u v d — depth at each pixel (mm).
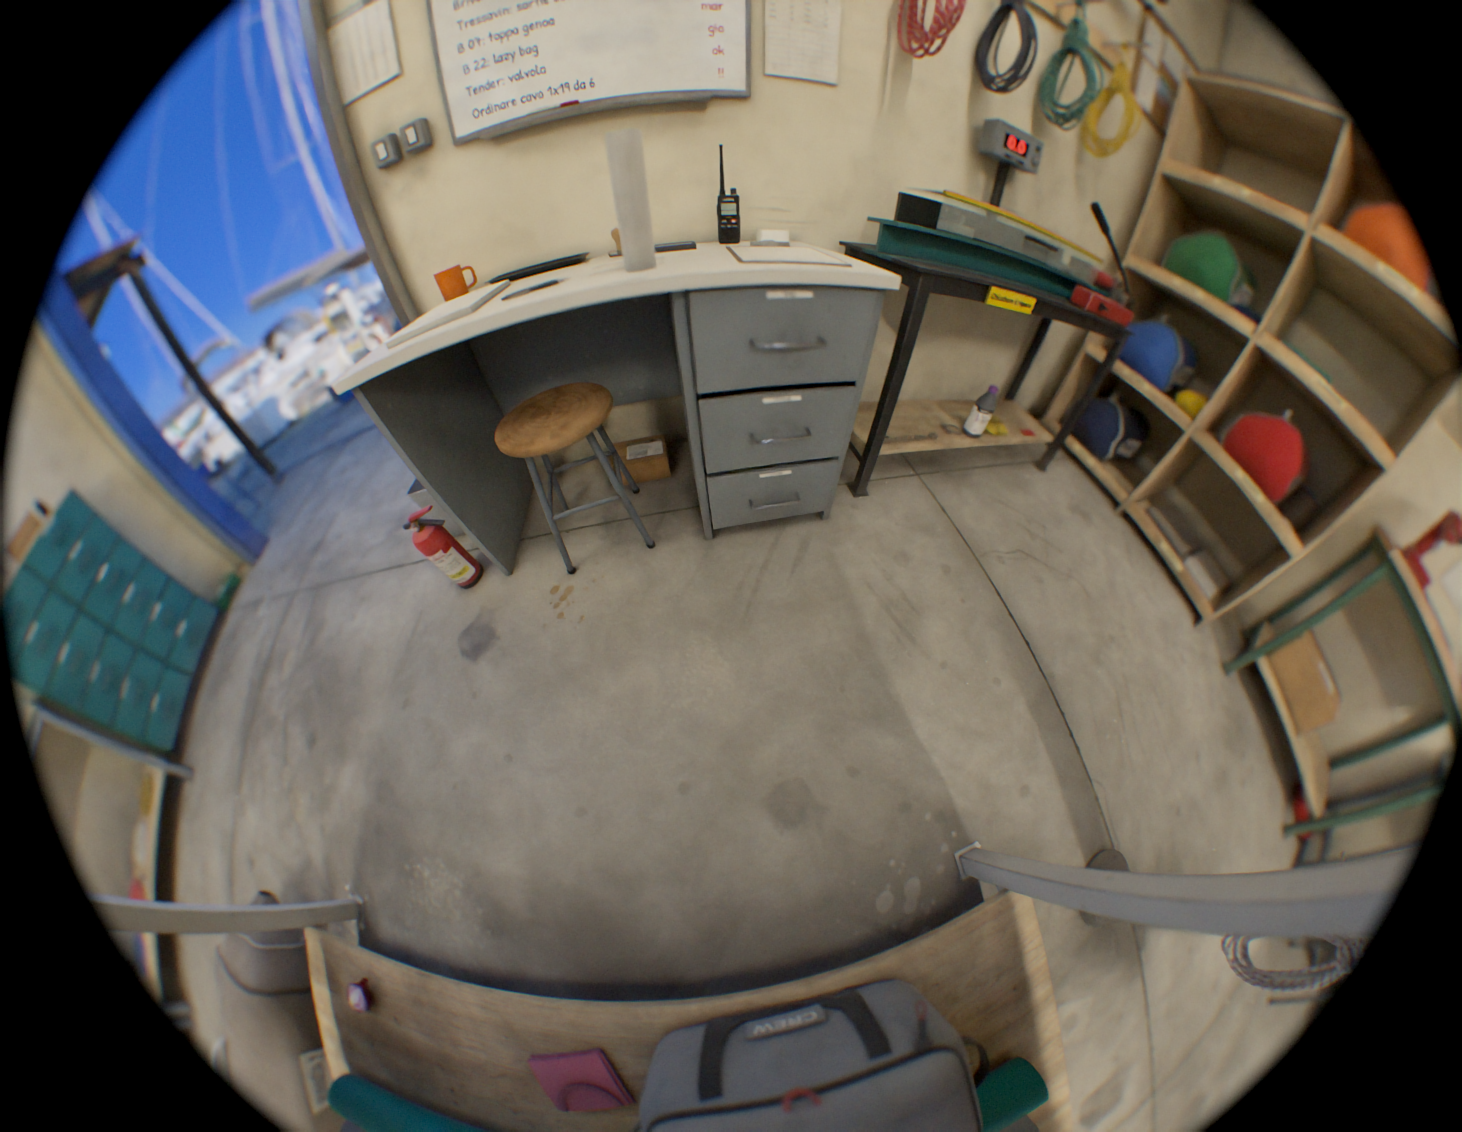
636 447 1223
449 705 726
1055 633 838
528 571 1004
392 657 790
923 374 1329
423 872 445
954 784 626
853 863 544
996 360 1303
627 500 908
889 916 462
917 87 439
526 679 792
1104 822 482
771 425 754
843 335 601
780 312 546
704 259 551
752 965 415
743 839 587
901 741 702
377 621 862
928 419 1240
